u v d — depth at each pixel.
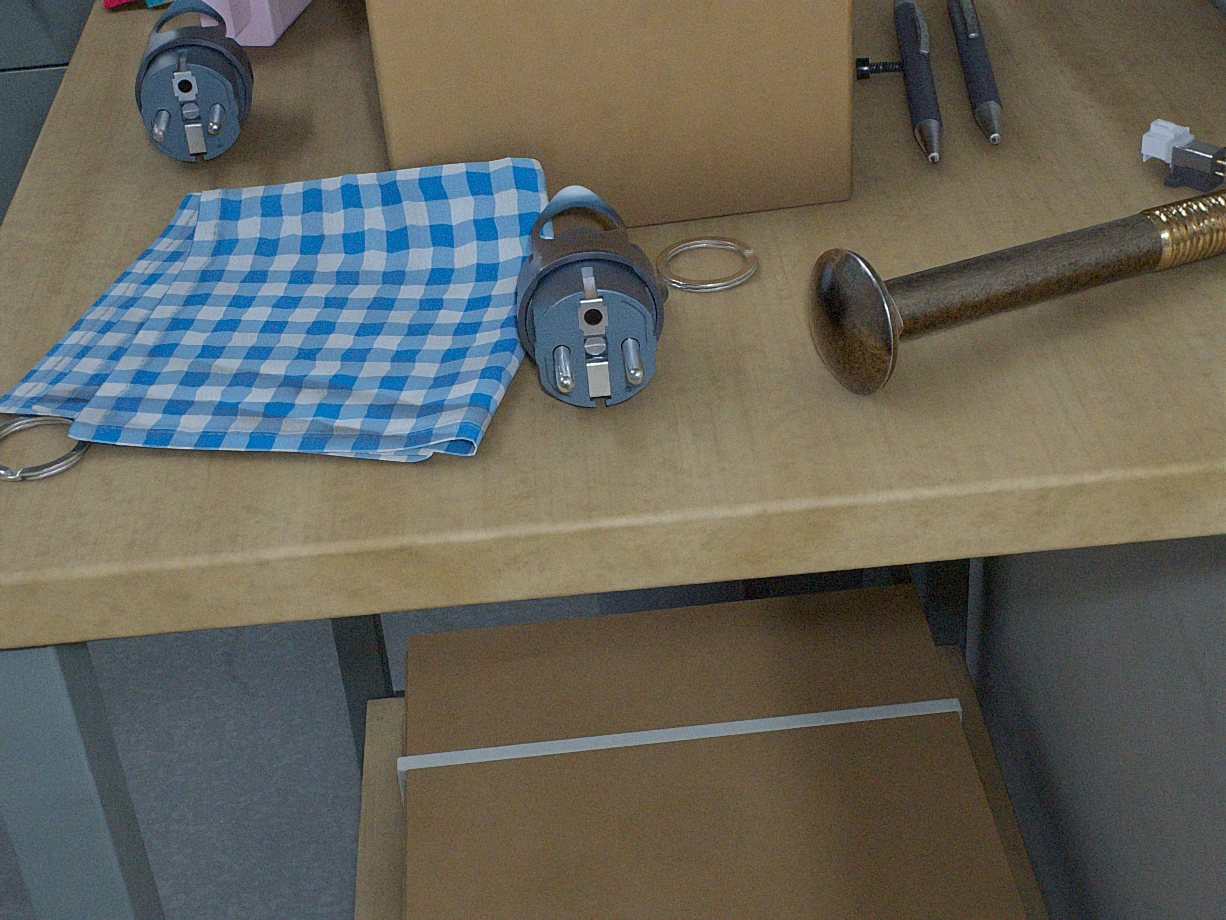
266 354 0.586
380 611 0.524
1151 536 0.525
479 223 0.616
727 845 1.094
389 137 0.616
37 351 0.606
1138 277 0.595
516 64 0.607
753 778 1.136
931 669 1.204
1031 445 0.526
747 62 0.617
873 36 0.761
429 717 1.200
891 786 1.123
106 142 0.731
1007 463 0.520
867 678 1.201
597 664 1.230
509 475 0.532
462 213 0.617
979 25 0.744
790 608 1.262
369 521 0.519
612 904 1.064
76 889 0.591
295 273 0.626
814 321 0.551
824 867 1.075
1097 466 0.516
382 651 1.336
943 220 0.634
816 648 1.228
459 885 1.084
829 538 0.519
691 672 1.217
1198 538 0.862
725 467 0.528
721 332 0.586
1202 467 0.514
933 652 1.217
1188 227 0.581
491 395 0.553
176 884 1.515
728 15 0.607
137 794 1.602
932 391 0.551
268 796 1.589
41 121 1.943
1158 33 0.744
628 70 0.613
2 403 0.576
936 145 0.663
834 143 0.636
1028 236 0.621
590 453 0.538
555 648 1.246
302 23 0.815
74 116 0.753
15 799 0.569
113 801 0.588
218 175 0.700
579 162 0.628
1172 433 0.526
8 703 0.549
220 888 1.508
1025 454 0.523
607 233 0.558
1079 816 1.134
